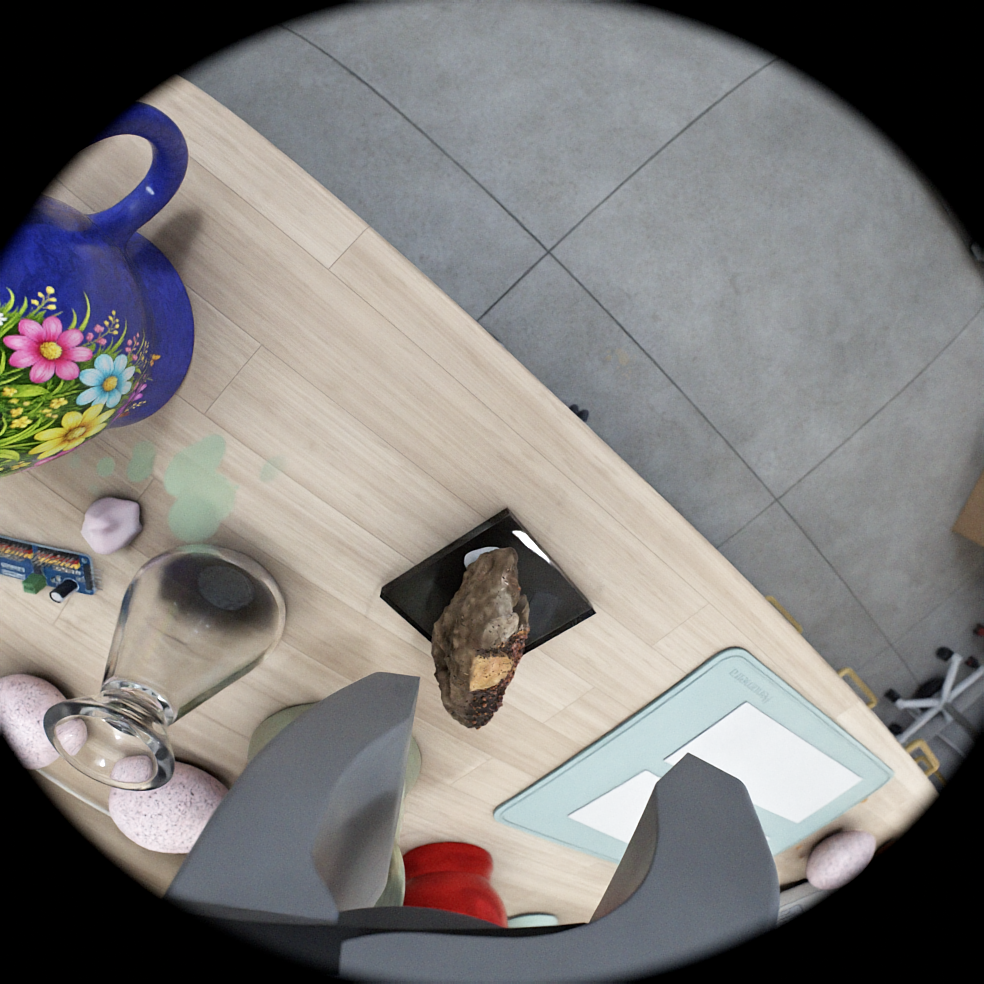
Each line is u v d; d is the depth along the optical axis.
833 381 1.127
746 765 0.314
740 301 1.035
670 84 0.847
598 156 0.899
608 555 0.239
